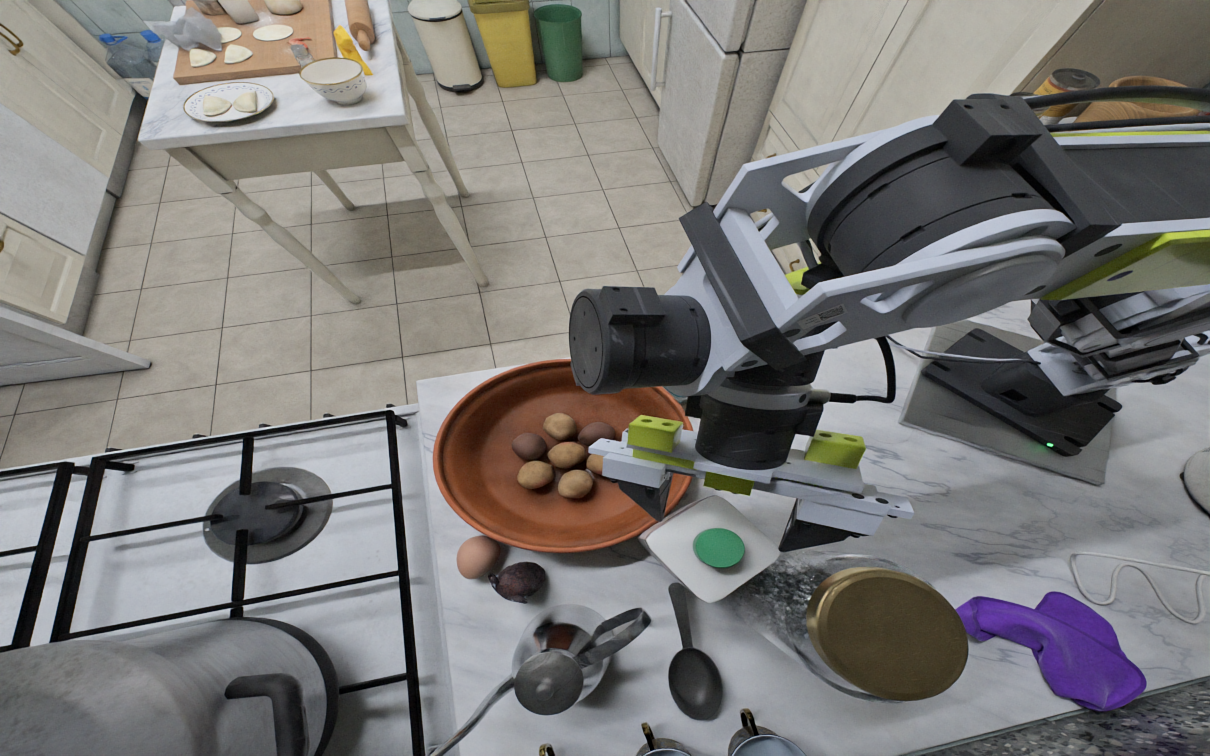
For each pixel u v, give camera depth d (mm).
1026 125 121
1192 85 831
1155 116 617
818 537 268
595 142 2138
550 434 490
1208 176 157
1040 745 373
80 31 1934
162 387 1520
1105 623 432
